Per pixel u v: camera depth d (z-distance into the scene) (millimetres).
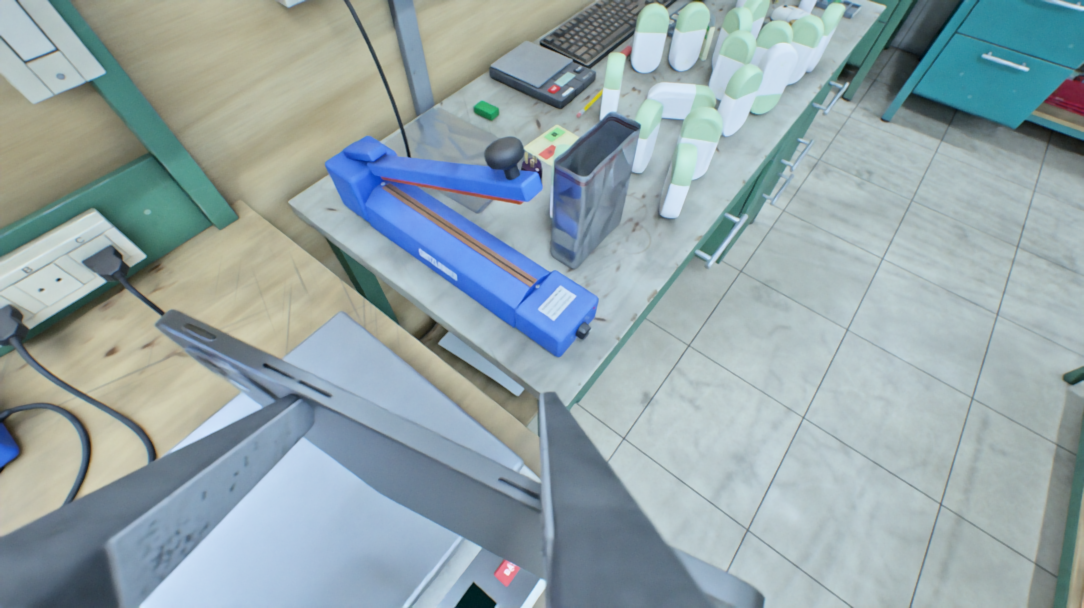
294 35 683
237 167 720
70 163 560
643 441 1384
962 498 1312
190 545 89
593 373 635
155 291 633
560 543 74
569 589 64
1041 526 1276
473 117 928
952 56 1921
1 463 494
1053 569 1220
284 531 389
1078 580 1094
